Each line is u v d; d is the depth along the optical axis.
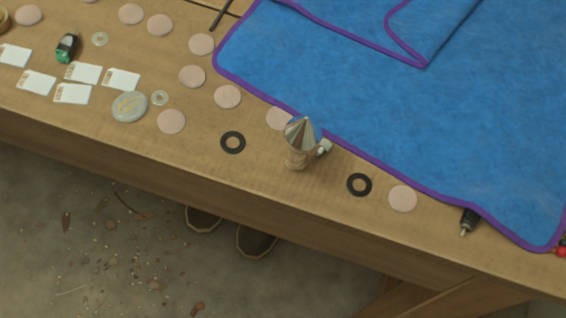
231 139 0.479
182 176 0.485
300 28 0.529
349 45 0.525
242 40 0.510
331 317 1.168
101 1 0.530
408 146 0.485
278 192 0.462
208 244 1.215
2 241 1.187
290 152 0.439
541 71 0.527
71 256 1.184
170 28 0.519
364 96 0.503
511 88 0.517
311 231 0.547
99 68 0.498
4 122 0.558
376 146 0.483
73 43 0.494
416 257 0.513
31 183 1.244
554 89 0.520
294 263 1.210
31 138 0.577
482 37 0.539
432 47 0.519
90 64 0.499
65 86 0.488
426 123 0.496
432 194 0.465
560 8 0.561
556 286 0.445
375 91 0.506
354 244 0.539
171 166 0.471
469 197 0.457
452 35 0.538
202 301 1.164
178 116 0.482
